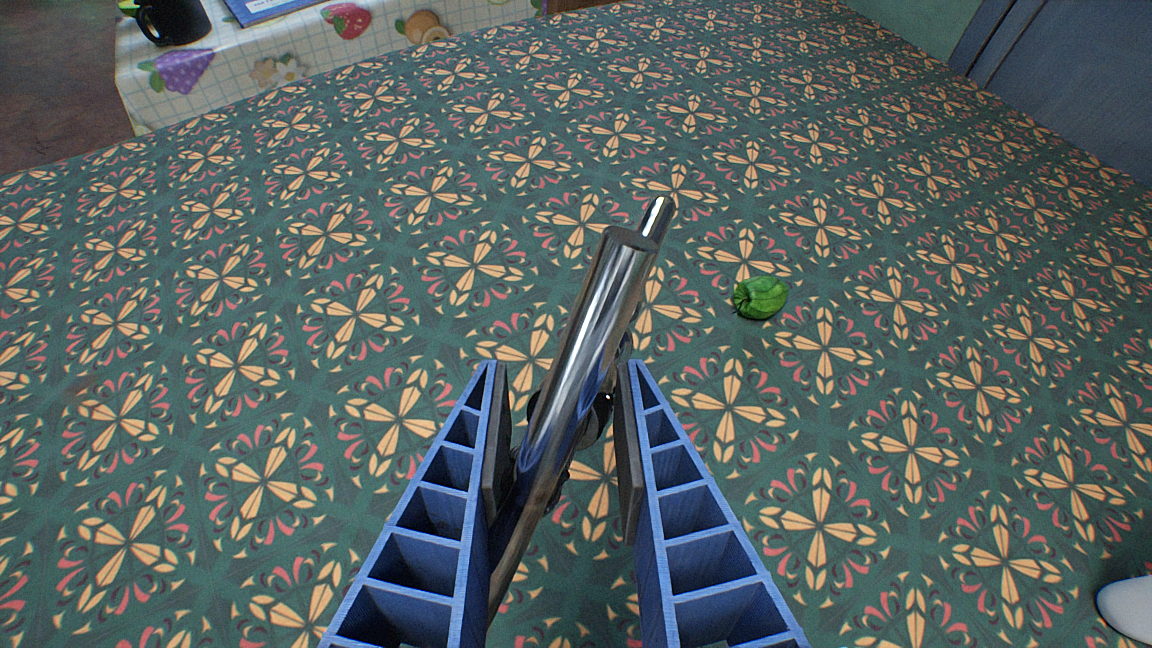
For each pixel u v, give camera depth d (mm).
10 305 362
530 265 404
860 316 390
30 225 416
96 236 410
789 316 387
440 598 69
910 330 385
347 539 282
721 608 75
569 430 80
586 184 459
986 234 459
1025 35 678
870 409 344
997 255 442
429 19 951
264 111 522
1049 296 416
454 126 504
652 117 525
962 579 277
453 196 445
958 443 330
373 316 371
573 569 281
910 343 378
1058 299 415
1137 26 584
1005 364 370
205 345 350
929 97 610
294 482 299
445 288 388
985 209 482
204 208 432
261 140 491
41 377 327
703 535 78
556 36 626
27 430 303
